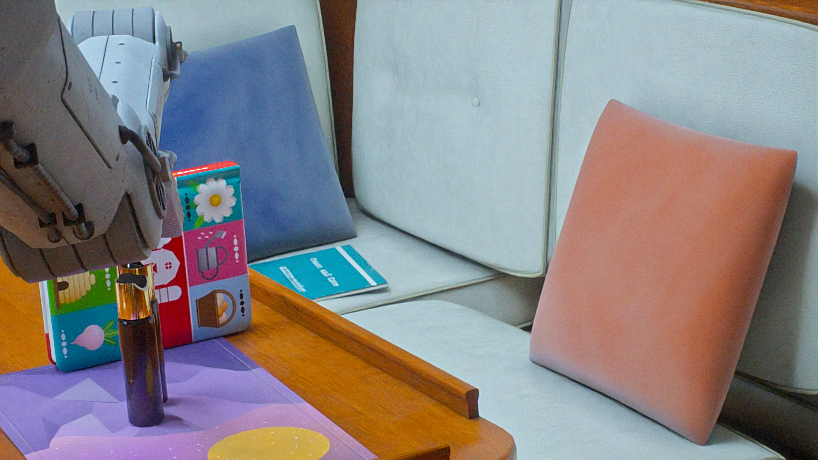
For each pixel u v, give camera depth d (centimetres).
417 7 306.9
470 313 285.3
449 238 305.0
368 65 324.1
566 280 249.8
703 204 232.7
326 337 193.4
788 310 238.3
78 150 105.4
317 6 332.8
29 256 117.7
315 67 331.9
